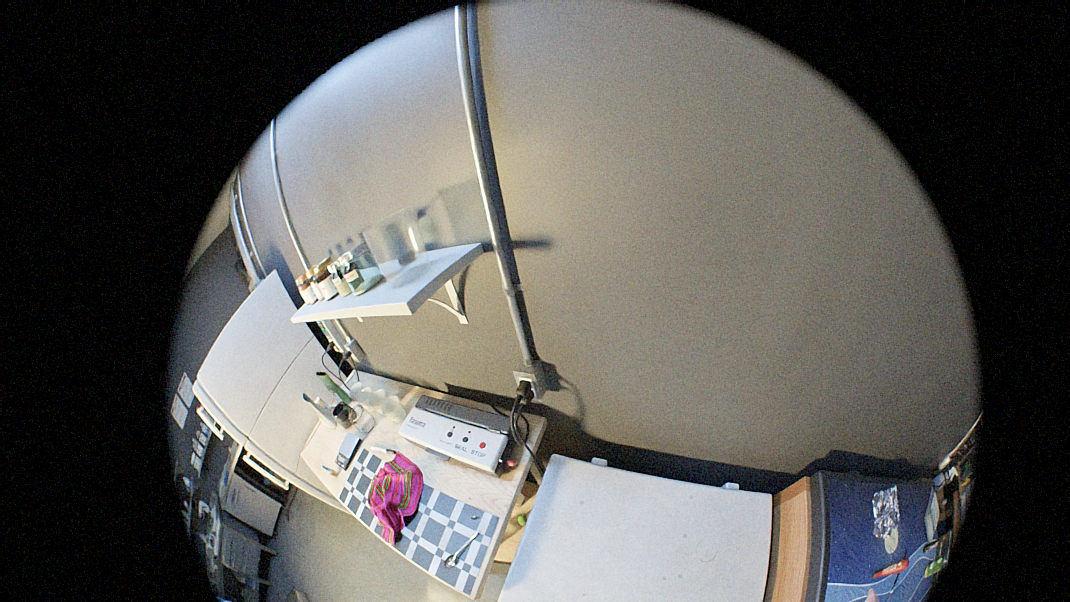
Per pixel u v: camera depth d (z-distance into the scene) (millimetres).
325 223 360
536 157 251
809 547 394
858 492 378
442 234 387
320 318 383
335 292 389
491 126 209
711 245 291
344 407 781
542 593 531
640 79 120
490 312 529
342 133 144
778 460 641
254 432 482
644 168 234
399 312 296
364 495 649
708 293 354
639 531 616
